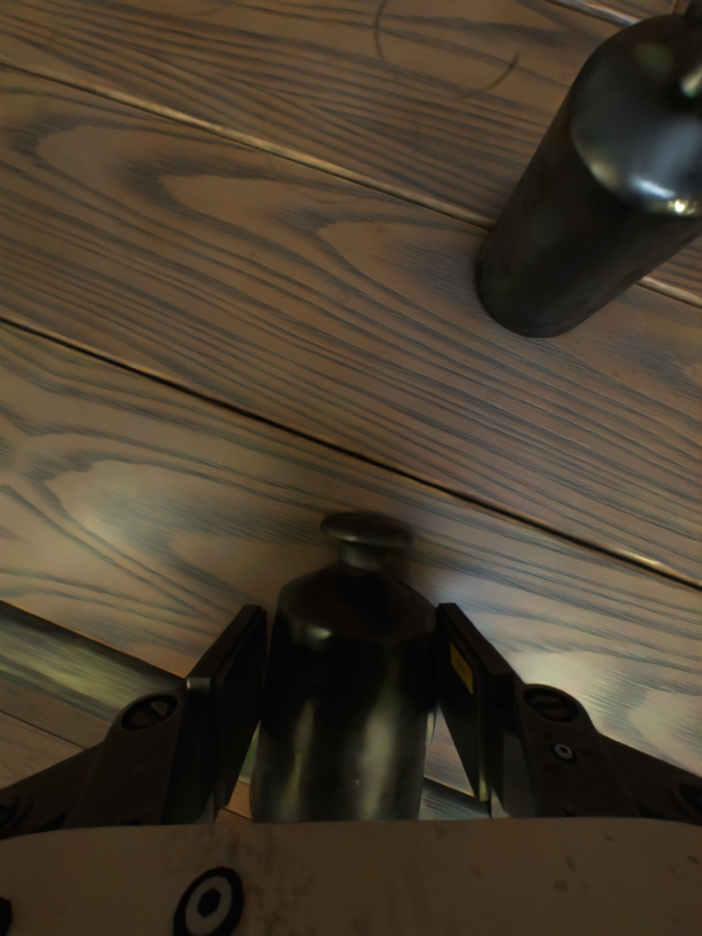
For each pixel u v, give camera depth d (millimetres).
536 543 127
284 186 135
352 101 136
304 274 133
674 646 125
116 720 58
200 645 127
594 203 76
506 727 62
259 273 134
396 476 130
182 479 130
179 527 130
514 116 135
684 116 64
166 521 130
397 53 137
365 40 138
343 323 132
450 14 137
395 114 136
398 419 130
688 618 125
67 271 135
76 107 138
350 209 134
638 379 129
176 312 133
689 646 125
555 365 130
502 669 68
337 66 137
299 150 136
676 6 138
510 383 130
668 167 68
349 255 133
